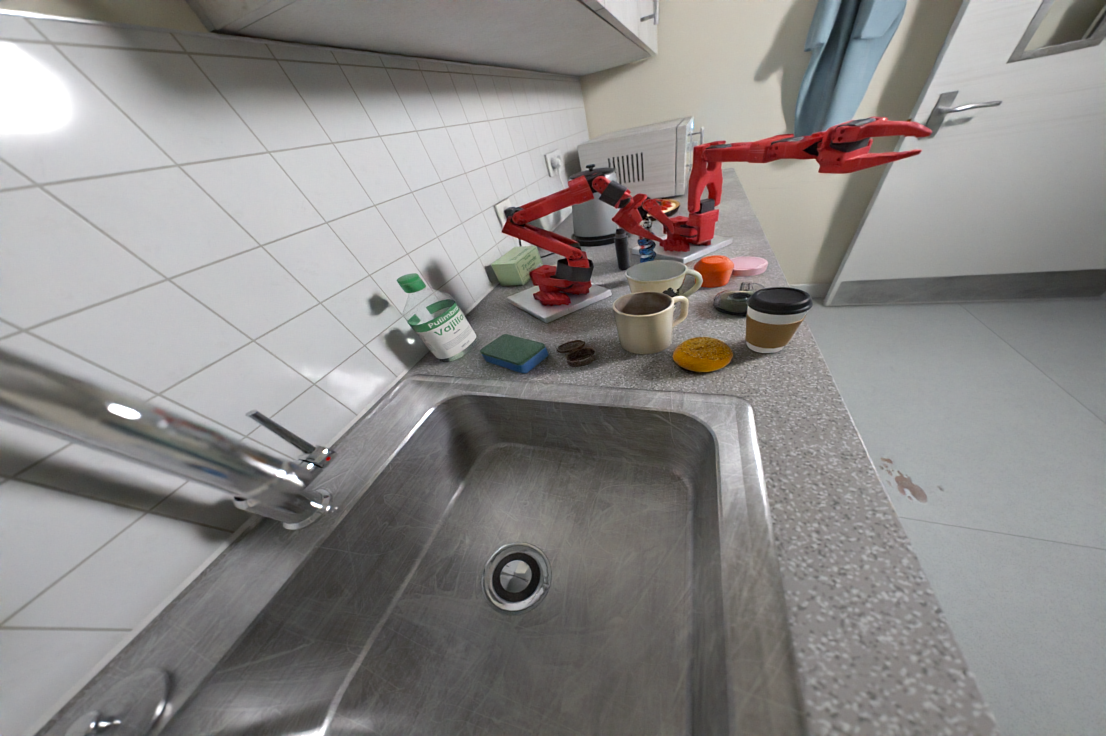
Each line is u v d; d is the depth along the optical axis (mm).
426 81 600
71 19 258
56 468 262
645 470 507
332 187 453
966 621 753
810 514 282
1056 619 731
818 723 192
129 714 249
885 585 236
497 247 851
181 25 319
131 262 292
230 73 348
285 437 351
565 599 390
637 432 460
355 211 485
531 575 415
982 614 758
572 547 435
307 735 323
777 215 1624
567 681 332
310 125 423
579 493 496
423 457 473
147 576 311
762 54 1210
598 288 687
